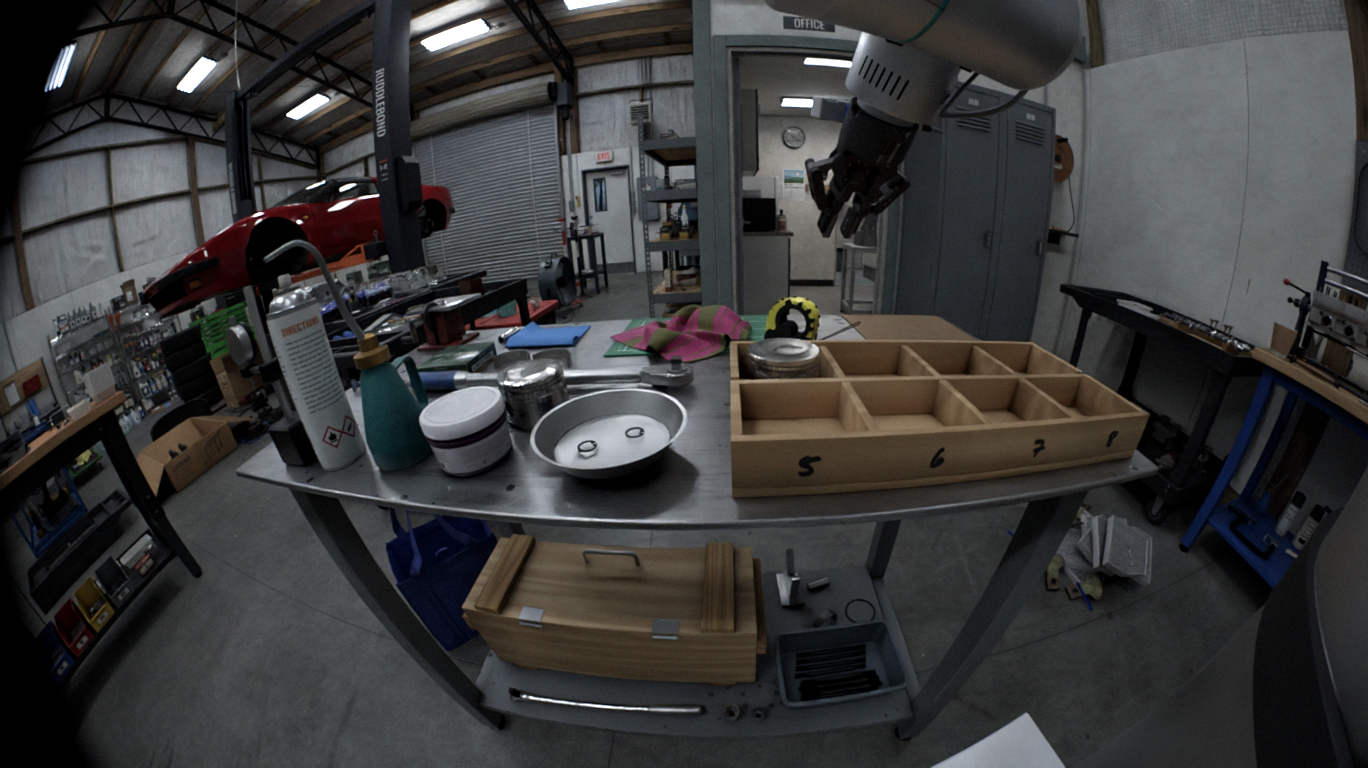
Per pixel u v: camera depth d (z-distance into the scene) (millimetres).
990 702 754
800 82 3303
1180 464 1028
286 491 1439
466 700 629
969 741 673
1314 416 597
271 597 854
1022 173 1643
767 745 747
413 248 2970
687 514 304
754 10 1684
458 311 754
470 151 6147
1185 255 1301
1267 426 858
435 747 627
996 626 479
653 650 699
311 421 301
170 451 1318
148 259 2109
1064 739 591
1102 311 1475
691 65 5857
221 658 532
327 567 1075
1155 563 992
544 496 321
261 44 2085
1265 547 652
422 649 548
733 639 678
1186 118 1037
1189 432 1355
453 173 6297
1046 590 1041
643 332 726
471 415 330
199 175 2790
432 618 852
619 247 7253
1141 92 1270
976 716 729
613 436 390
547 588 746
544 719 662
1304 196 509
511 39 4719
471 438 326
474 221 6748
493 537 980
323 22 2544
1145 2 975
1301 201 532
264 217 1776
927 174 1808
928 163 1776
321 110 4490
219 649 555
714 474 351
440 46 4111
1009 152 1602
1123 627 819
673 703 729
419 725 668
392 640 884
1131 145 1491
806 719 687
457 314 751
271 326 251
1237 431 1037
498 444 355
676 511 308
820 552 1340
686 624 686
